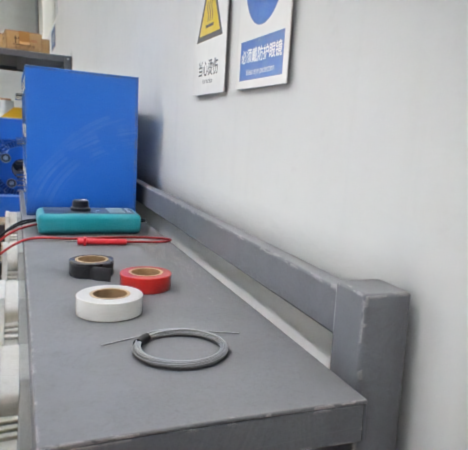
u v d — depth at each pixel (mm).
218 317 541
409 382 428
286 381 410
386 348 409
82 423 340
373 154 468
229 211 787
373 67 469
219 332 493
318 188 553
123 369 415
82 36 2443
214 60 820
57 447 316
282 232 629
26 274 656
